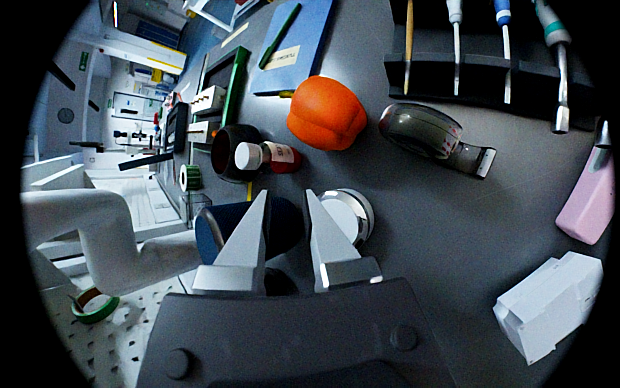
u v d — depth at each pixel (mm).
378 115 170
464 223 131
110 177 940
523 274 94
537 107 76
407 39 111
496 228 112
